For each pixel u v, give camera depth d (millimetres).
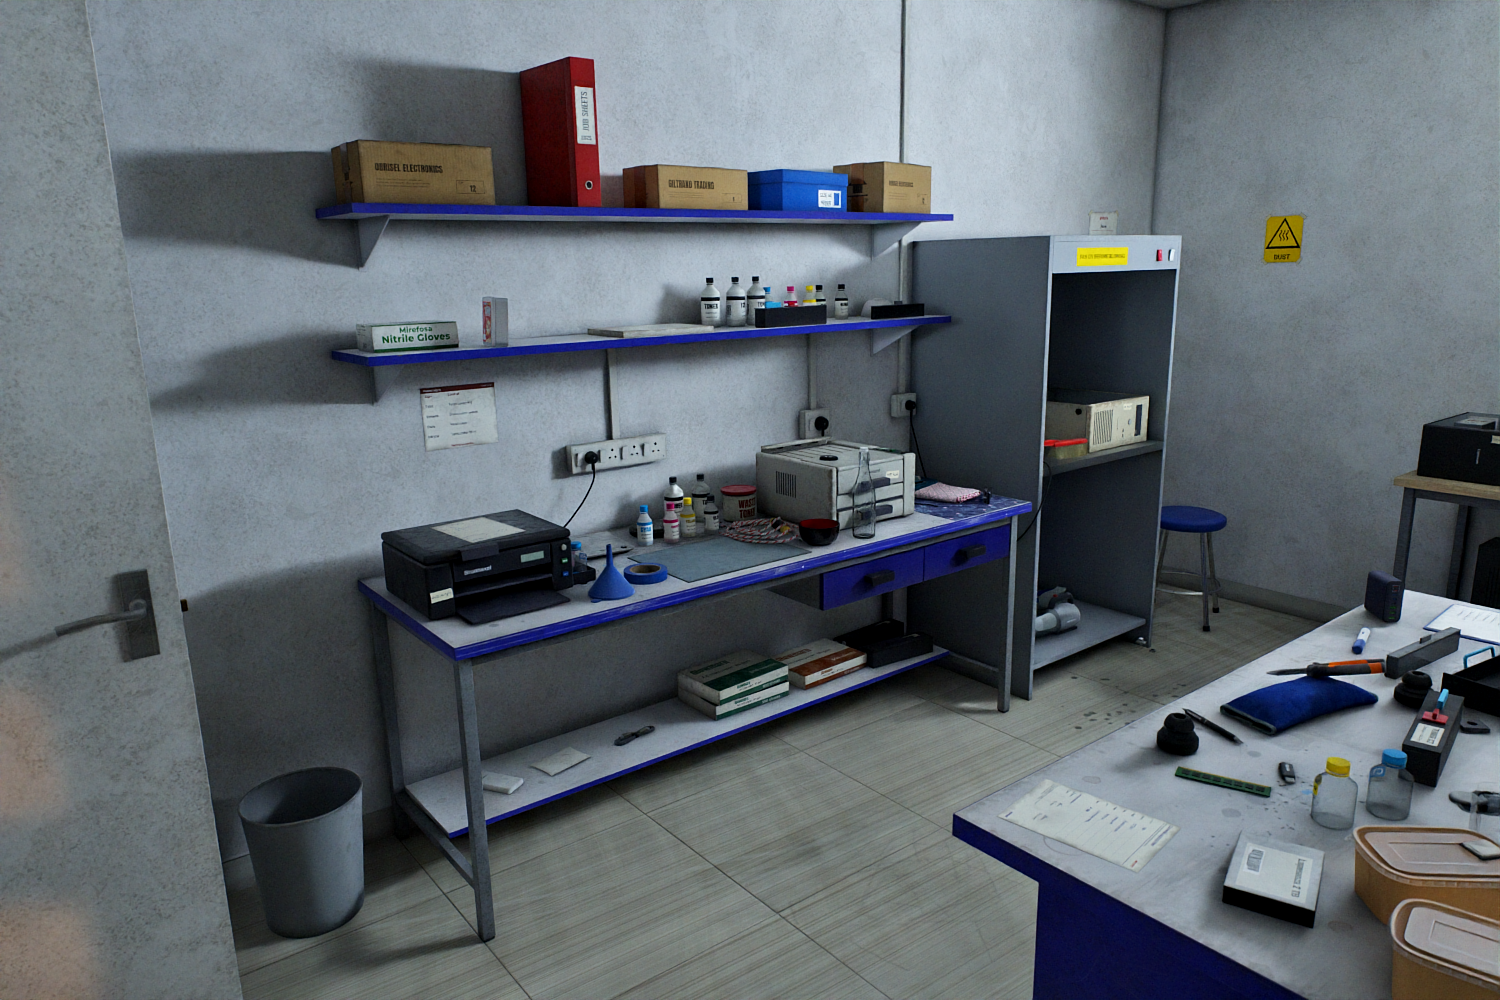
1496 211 3642
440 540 2431
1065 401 4180
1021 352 3428
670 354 3162
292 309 2466
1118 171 4441
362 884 2533
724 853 2741
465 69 2624
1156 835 1419
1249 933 1211
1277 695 1766
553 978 2272
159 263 2278
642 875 2649
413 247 2619
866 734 3412
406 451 2699
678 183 2808
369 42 2471
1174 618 4441
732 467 3391
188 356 2345
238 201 2355
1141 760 1632
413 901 2560
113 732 1692
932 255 3667
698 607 3402
